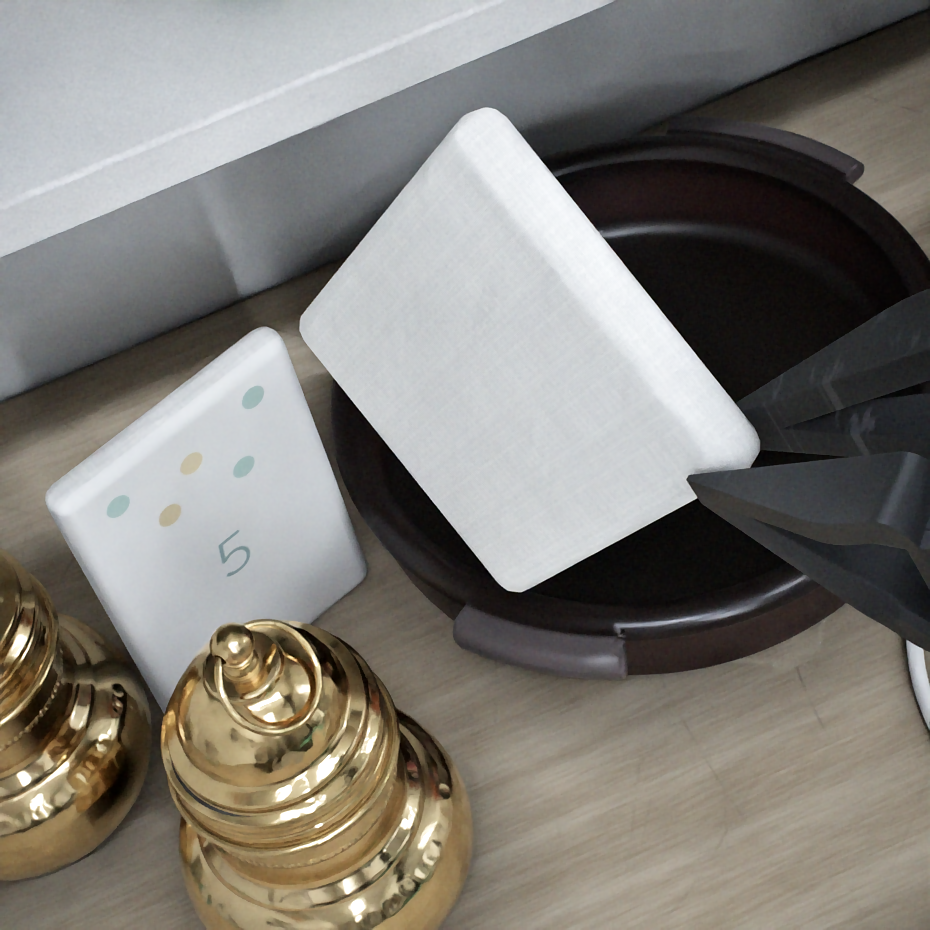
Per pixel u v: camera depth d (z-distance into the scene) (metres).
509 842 0.886
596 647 0.867
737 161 1.003
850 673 0.904
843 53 1.107
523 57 1.042
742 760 0.890
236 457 0.856
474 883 0.878
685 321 1.015
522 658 0.873
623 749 0.901
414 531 0.913
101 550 0.833
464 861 0.835
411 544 0.908
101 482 0.813
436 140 1.060
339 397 0.960
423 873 0.815
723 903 0.855
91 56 0.659
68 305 1.047
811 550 0.517
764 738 0.894
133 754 0.882
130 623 0.872
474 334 0.586
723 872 0.863
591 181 1.026
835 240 0.998
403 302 0.607
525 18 0.653
